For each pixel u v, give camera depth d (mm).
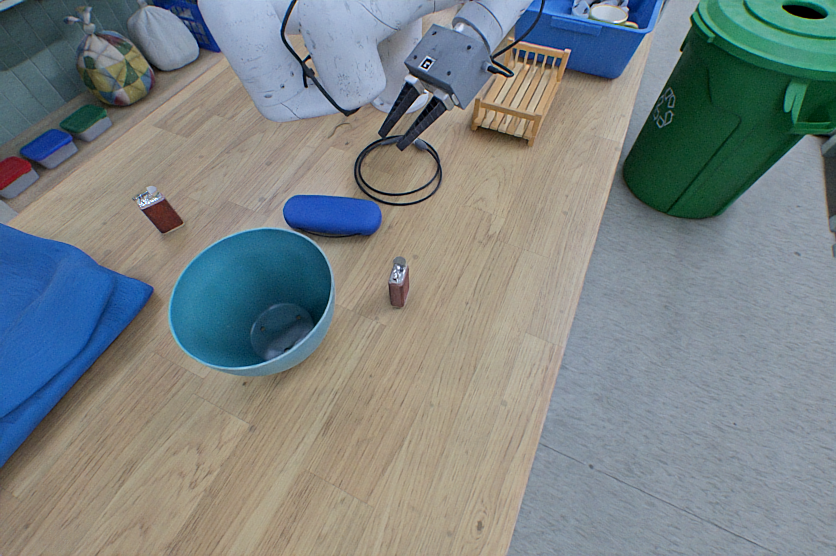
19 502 437
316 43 463
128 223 652
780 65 1154
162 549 413
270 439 470
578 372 1387
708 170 1502
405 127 778
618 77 863
